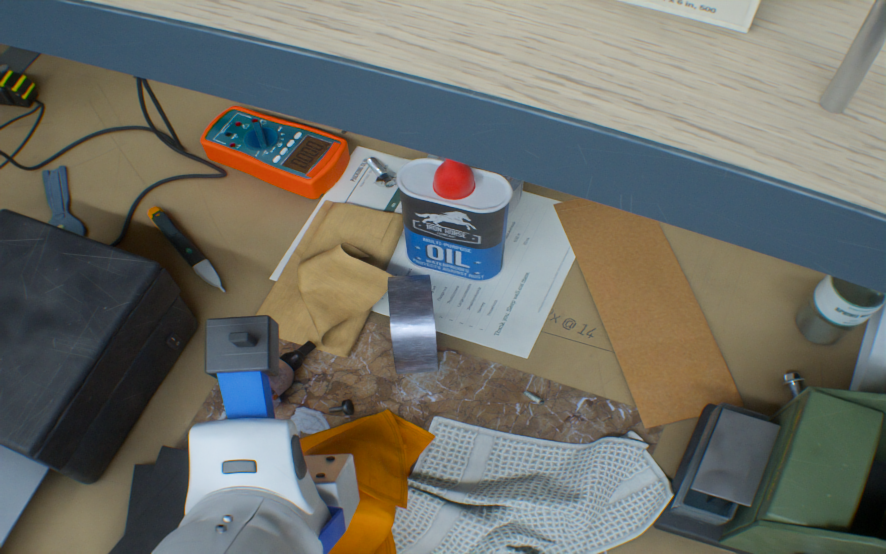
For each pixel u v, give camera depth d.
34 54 1.153
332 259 0.913
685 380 0.898
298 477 0.546
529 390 0.901
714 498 0.773
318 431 0.883
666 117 0.257
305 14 0.281
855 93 0.262
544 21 0.277
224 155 1.020
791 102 0.260
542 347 0.926
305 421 0.889
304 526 0.524
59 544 0.825
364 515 0.785
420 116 0.279
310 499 0.549
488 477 0.853
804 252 0.267
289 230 1.002
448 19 0.278
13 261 0.802
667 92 0.262
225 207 1.019
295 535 0.512
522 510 0.831
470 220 0.839
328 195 1.024
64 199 1.025
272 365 0.569
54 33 0.311
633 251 0.975
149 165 1.053
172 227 0.978
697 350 0.915
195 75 0.305
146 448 0.877
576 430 0.879
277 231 1.001
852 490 0.678
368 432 0.835
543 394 0.899
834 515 0.668
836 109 0.256
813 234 0.257
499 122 0.267
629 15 0.279
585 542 0.819
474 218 0.833
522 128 0.265
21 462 0.814
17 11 0.305
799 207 0.247
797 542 0.687
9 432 0.717
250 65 0.286
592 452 0.850
